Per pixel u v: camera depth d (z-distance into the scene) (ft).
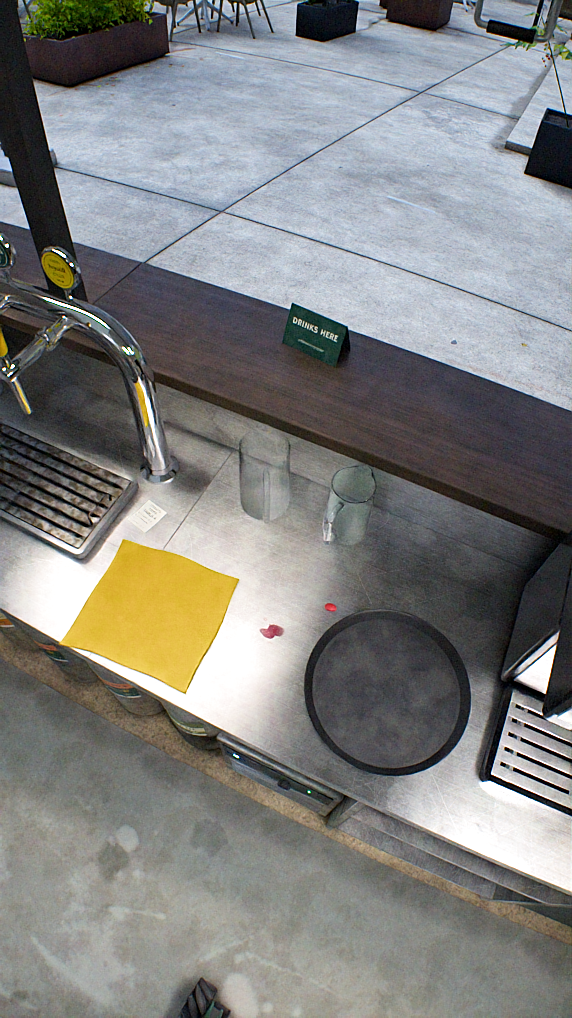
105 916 4.999
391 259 11.666
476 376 4.287
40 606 3.675
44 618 3.630
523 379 9.781
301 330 4.214
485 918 5.207
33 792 5.575
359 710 3.431
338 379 4.150
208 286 4.706
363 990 4.805
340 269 11.300
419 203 13.262
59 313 3.300
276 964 4.890
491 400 4.147
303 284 10.904
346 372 4.200
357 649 3.655
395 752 3.301
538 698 3.445
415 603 3.891
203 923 5.045
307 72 18.749
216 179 13.288
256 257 11.352
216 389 4.005
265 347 4.299
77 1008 4.526
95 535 3.915
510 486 3.692
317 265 11.326
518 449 3.886
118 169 13.393
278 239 11.812
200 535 4.078
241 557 4.000
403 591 3.937
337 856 5.475
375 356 4.329
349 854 5.492
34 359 3.151
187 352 4.210
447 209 13.204
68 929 4.898
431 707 3.469
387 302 10.760
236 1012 4.635
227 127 15.264
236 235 11.804
